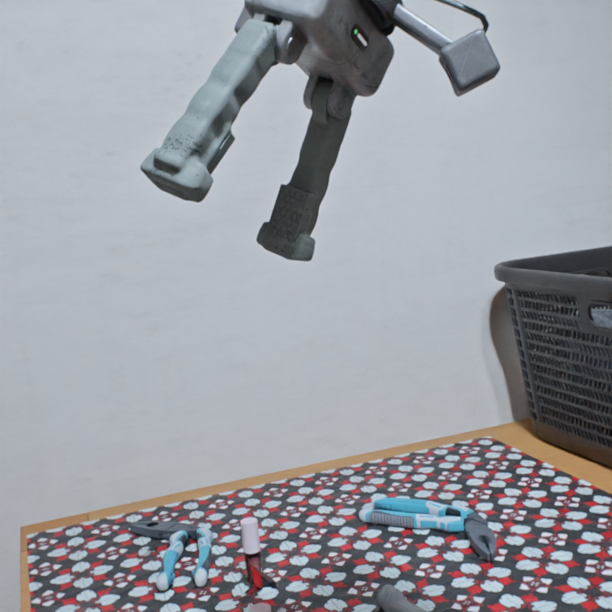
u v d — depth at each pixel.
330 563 0.912
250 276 1.209
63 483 1.152
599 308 1.352
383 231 1.272
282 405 1.248
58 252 1.117
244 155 1.187
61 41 1.091
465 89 0.411
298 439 1.262
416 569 0.880
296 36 0.406
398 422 1.316
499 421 1.379
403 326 1.301
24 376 1.120
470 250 1.326
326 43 0.412
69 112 1.103
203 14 1.147
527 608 0.784
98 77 1.110
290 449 1.260
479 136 1.309
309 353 1.253
